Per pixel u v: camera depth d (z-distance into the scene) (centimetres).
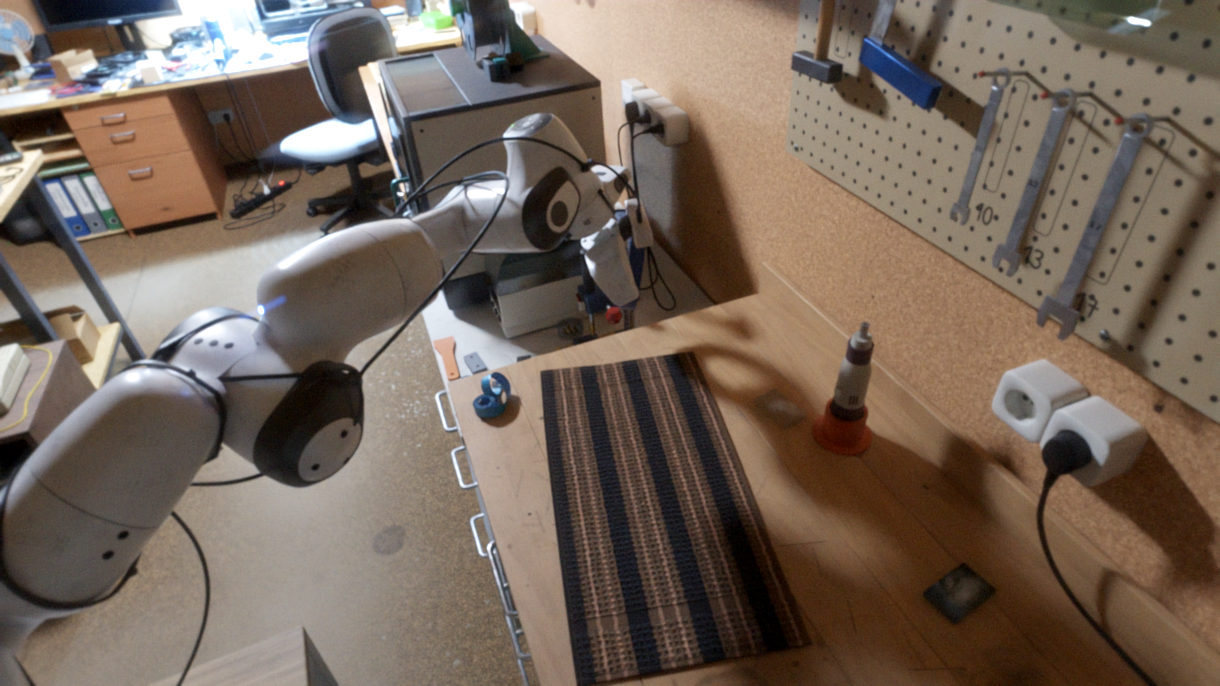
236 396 60.6
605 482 95.7
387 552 195.7
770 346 117.6
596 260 98.3
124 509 53.4
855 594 80.6
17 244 362.0
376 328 67.7
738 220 134.8
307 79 422.9
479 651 171.0
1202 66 53.1
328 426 60.8
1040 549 81.8
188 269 330.3
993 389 85.0
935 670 73.2
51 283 327.6
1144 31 56.3
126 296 314.2
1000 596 79.3
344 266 64.0
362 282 64.6
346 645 174.3
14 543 50.7
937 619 77.6
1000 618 77.3
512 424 106.4
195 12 384.1
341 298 63.1
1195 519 65.6
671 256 172.4
